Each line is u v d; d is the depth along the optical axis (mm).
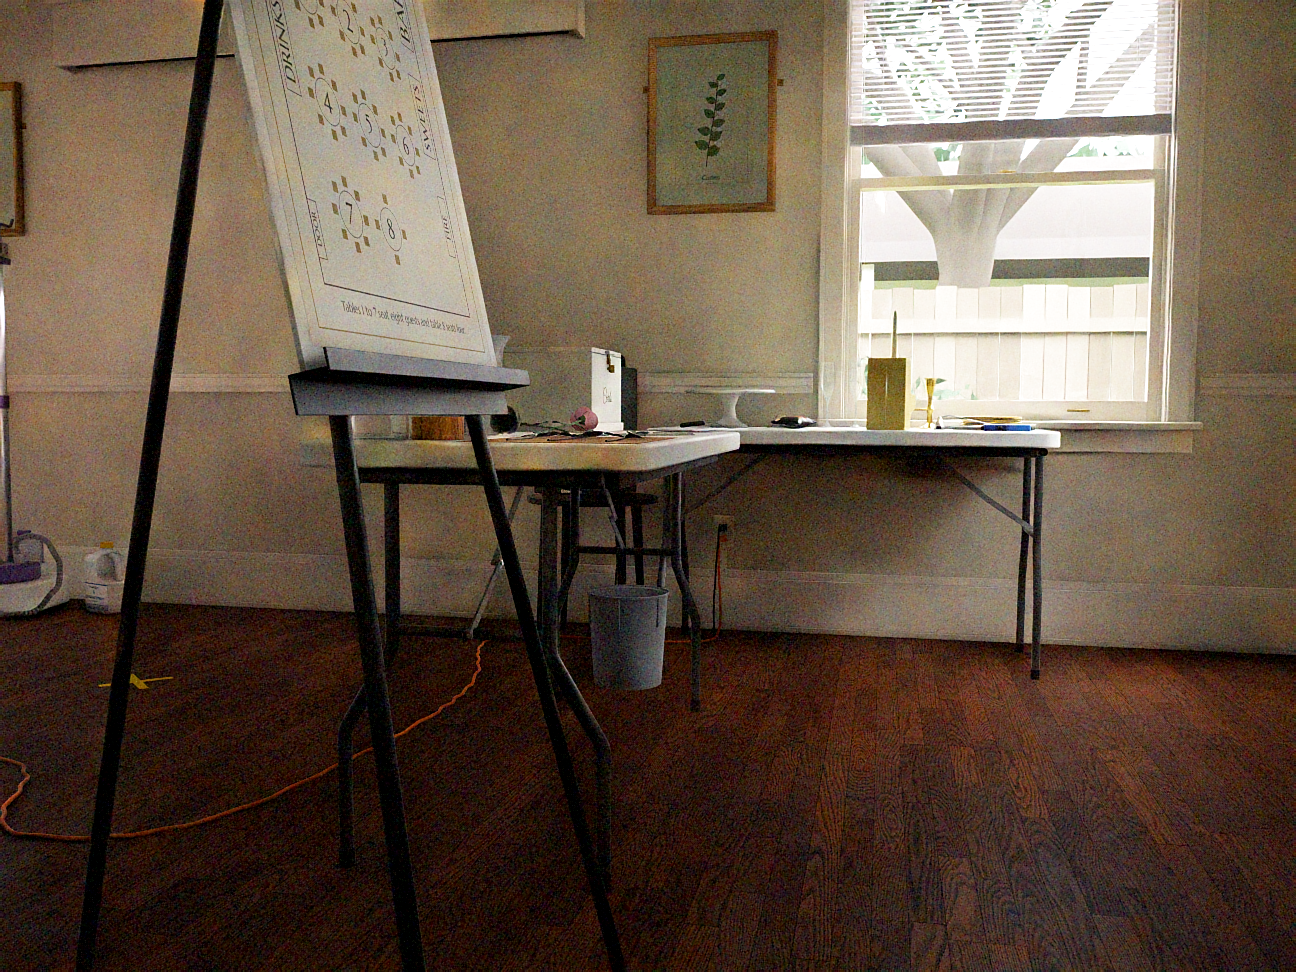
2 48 4532
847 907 1783
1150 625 3766
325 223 1040
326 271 1023
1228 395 3678
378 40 1254
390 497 1859
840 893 1836
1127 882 1881
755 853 2002
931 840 2066
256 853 1983
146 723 2798
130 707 2947
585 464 1756
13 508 4673
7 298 4608
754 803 2259
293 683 3222
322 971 1567
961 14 3784
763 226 3952
